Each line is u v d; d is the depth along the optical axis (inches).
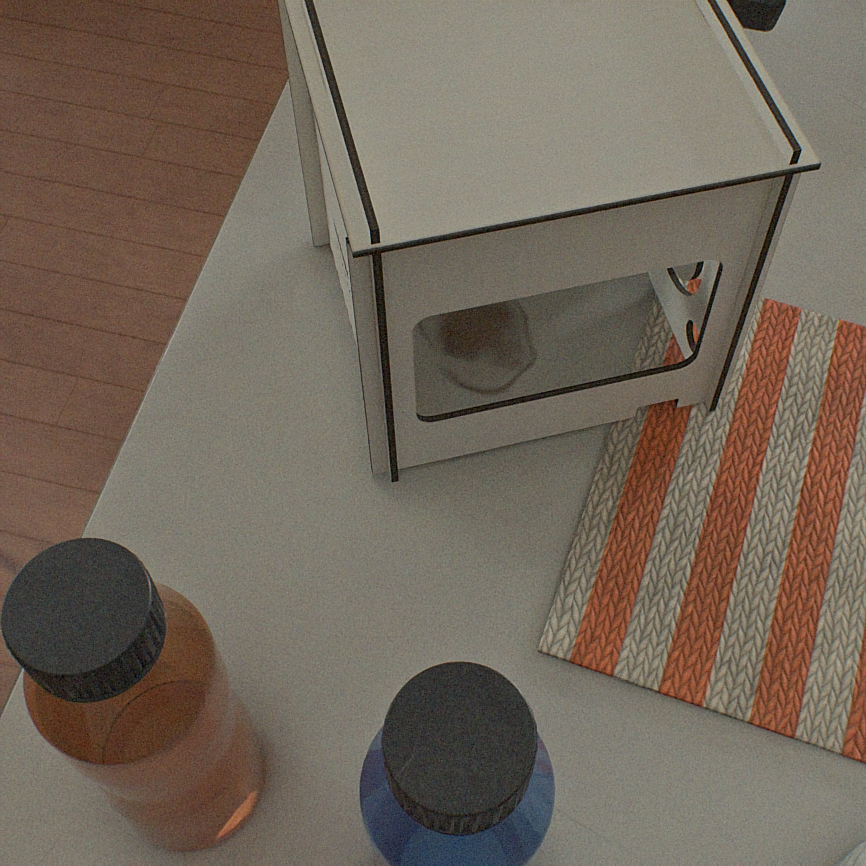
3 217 66.54
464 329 27.80
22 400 60.31
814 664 23.63
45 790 22.08
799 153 19.98
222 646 23.63
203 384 26.84
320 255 28.87
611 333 27.89
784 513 25.38
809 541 25.05
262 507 25.26
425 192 19.66
